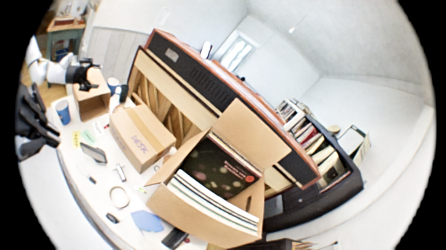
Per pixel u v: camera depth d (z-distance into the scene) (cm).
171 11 115.3
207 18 187.8
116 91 61.0
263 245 65.3
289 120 203.2
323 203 62.8
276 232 95.5
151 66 57.5
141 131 46.5
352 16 44.9
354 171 49.6
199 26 194.6
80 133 28.9
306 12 114.6
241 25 298.2
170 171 26.2
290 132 188.5
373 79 81.4
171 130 75.7
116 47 90.6
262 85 357.0
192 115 61.3
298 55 286.8
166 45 48.4
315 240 52.1
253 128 47.6
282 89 342.8
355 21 46.8
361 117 93.9
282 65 315.1
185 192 25.3
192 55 47.3
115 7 46.6
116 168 35.0
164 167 34.5
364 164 61.6
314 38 166.7
